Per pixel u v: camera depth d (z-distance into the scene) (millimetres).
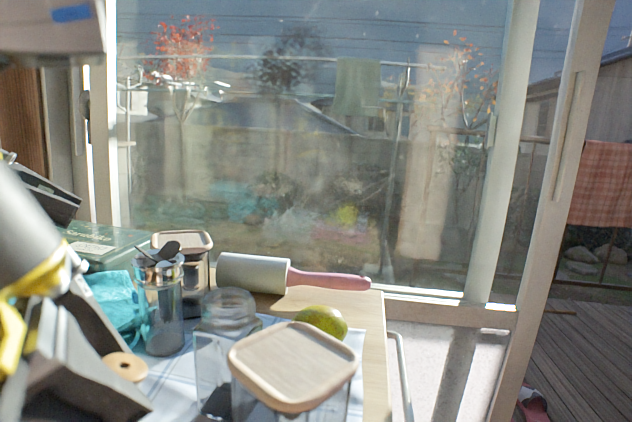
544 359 1454
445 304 578
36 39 117
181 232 434
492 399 614
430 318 587
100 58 140
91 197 679
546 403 1107
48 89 590
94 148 608
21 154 610
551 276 540
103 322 198
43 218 145
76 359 129
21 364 108
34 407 126
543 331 1691
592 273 3488
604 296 2971
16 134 602
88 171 663
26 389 113
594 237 4217
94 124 598
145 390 284
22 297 146
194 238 419
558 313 1891
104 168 614
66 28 122
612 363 1453
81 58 132
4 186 128
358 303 483
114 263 433
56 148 623
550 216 520
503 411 606
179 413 264
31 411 123
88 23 125
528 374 1350
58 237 151
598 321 1817
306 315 337
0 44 112
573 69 470
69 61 131
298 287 520
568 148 480
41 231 140
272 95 551
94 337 195
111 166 617
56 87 606
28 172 336
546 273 540
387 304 592
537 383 1296
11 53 115
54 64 135
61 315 143
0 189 126
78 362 129
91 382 133
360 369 341
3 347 104
